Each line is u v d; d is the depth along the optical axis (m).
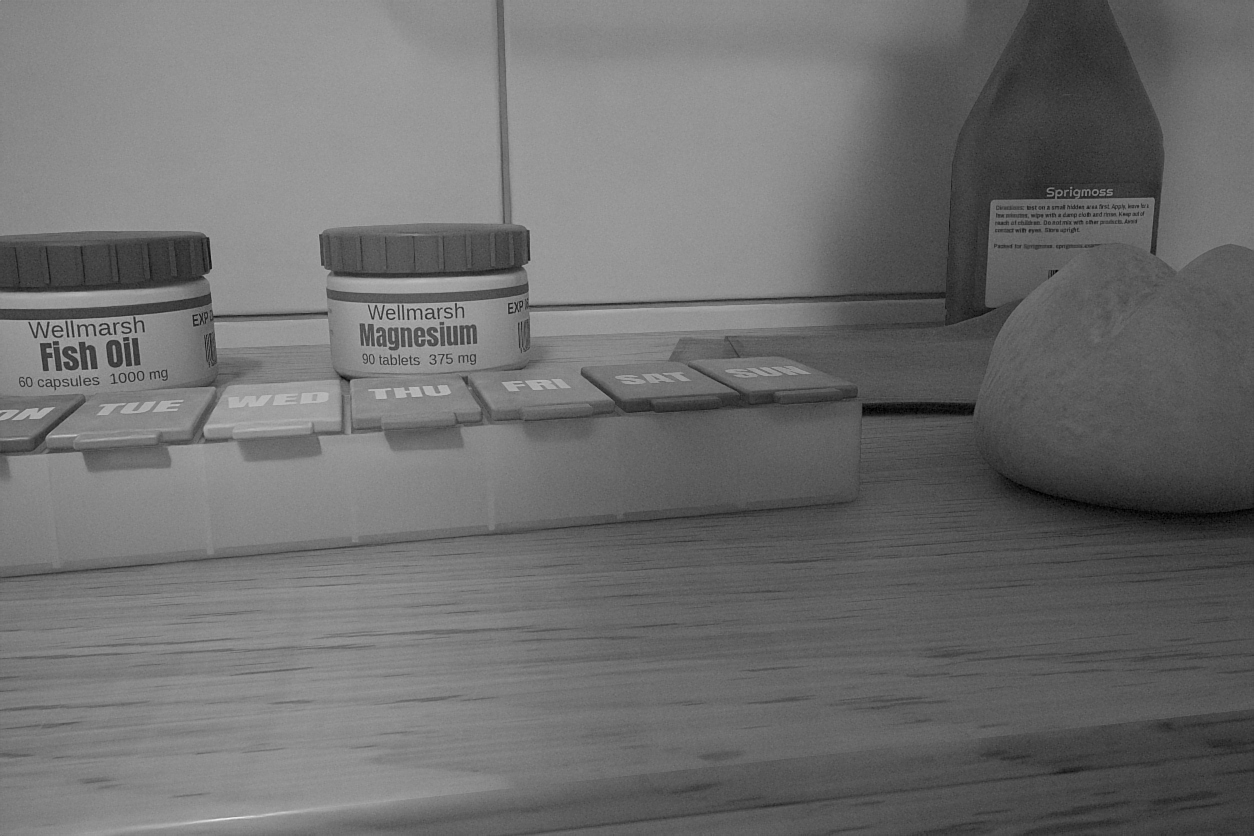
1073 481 0.219
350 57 0.460
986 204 0.438
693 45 0.484
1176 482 0.209
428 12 0.462
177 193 0.459
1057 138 0.426
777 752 0.133
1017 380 0.230
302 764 0.131
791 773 0.132
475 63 0.470
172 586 0.190
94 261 0.334
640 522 0.222
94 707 0.146
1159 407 0.208
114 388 0.343
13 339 0.336
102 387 0.341
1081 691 0.147
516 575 0.193
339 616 0.176
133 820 0.120
